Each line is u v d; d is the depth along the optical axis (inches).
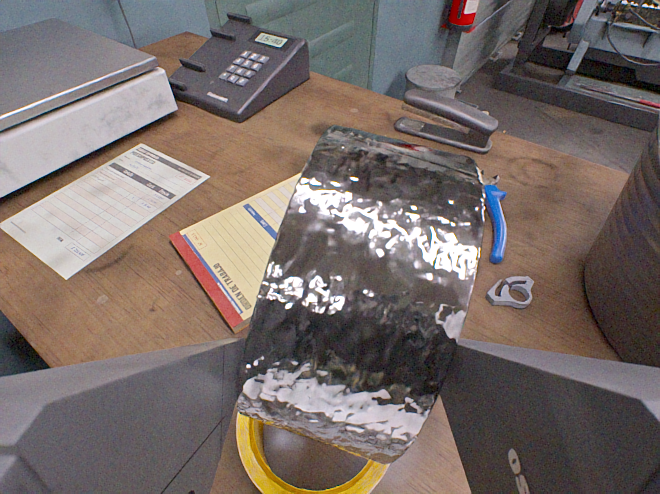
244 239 15.50
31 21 25.61
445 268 3.90
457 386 3.96
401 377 3.92
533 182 18.71
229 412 4.34
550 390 2.23
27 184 18.75
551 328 13.20
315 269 3.91
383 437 4.33
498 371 2.94
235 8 38.36
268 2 41.29
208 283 13.97
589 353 12.56
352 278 3.90
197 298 14.10
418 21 73.44
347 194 4.16
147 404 2.48
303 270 3.93
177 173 19.27
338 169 4.37
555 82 108.11
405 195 4.24
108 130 19.90
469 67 108.02
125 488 2.21
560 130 90.66
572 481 2.03
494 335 13.02
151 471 2.52
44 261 15.32
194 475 3.26
